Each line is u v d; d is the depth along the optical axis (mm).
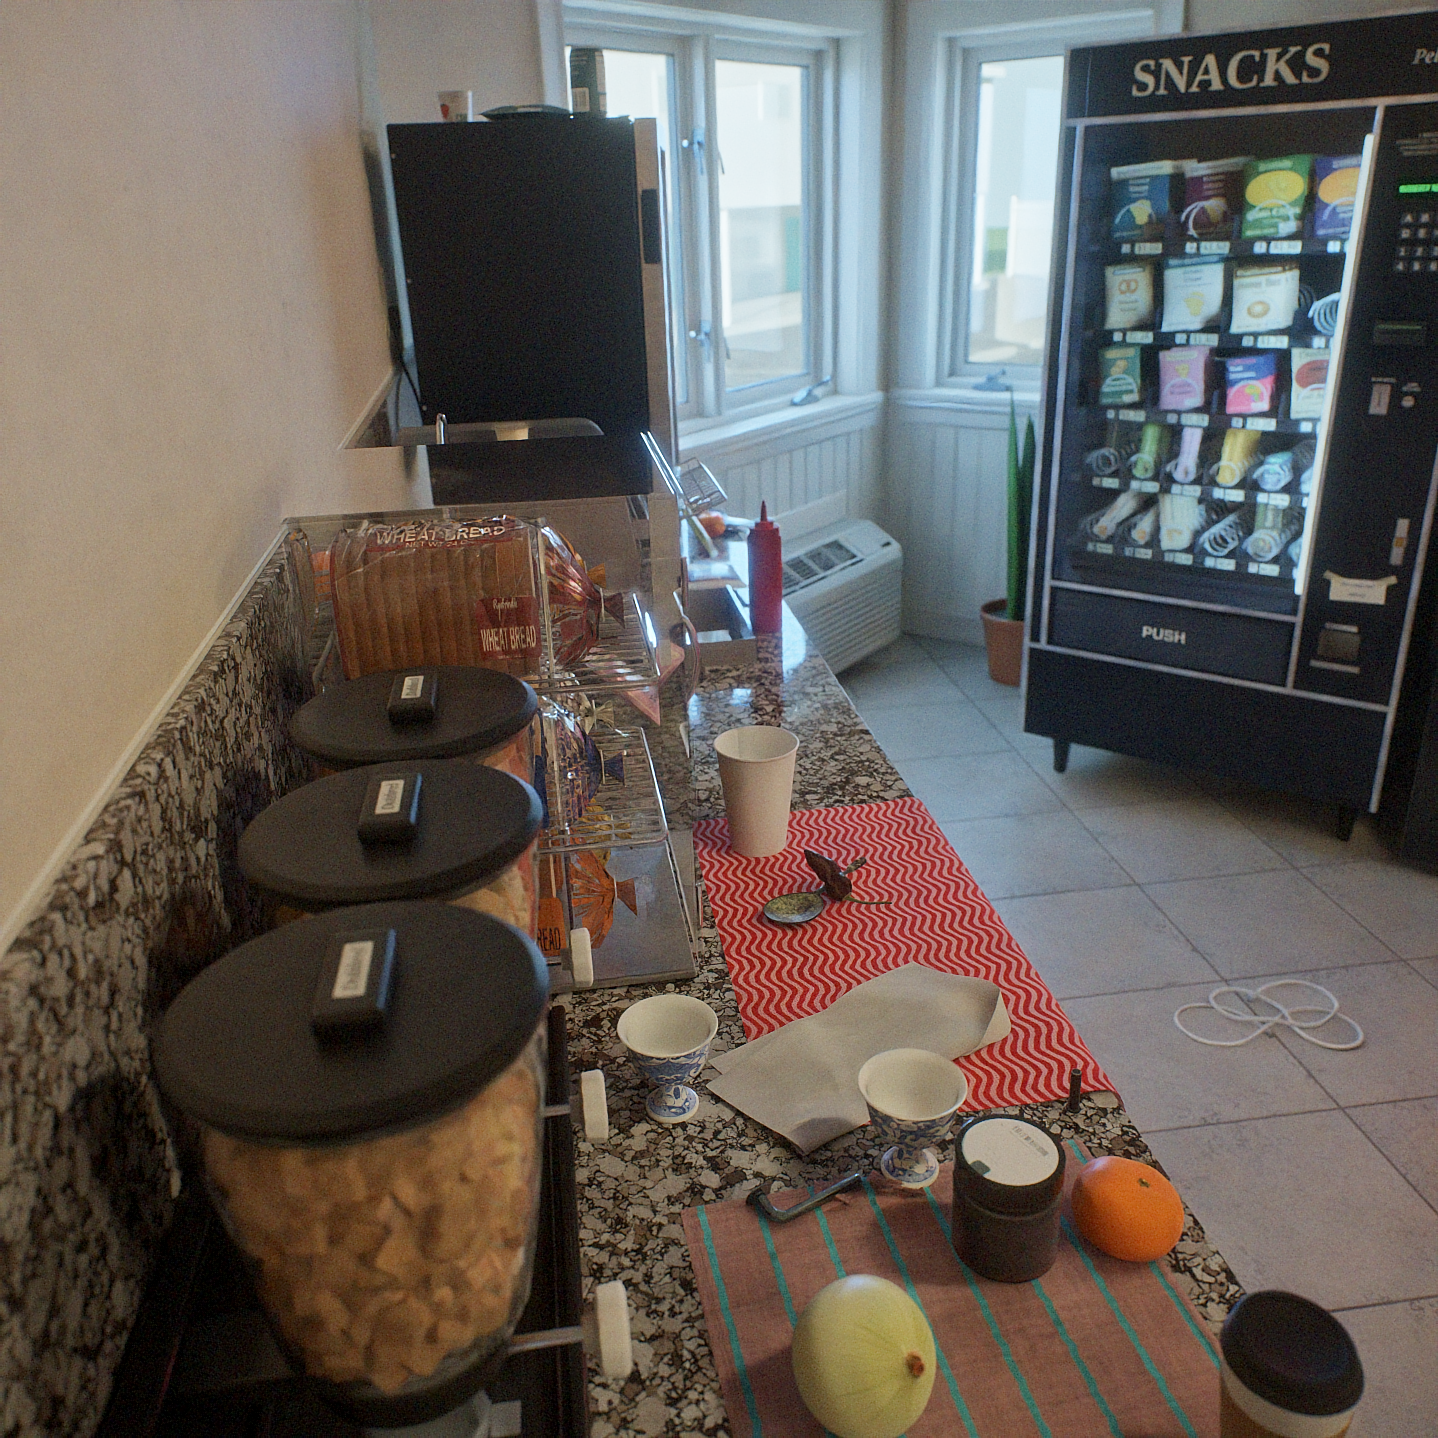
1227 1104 2302
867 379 4349
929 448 4469
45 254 685
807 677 1826
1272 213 2903
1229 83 2680
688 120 3563
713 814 1435
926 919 1215
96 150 786
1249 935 2805
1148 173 3062
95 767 689
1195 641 3116
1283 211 2894
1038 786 3519
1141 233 3089
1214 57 2682
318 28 1803
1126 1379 748
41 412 659
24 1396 507
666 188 2574
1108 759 3668
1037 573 3300
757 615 1999
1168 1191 827
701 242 3679
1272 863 3091
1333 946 2756
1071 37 3881
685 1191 898
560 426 1967
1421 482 2709
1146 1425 721
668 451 2360
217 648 916
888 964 1147
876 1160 920
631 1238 860
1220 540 3333
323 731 821
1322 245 2832
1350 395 2734
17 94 669
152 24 941
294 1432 721
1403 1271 1950
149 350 855
